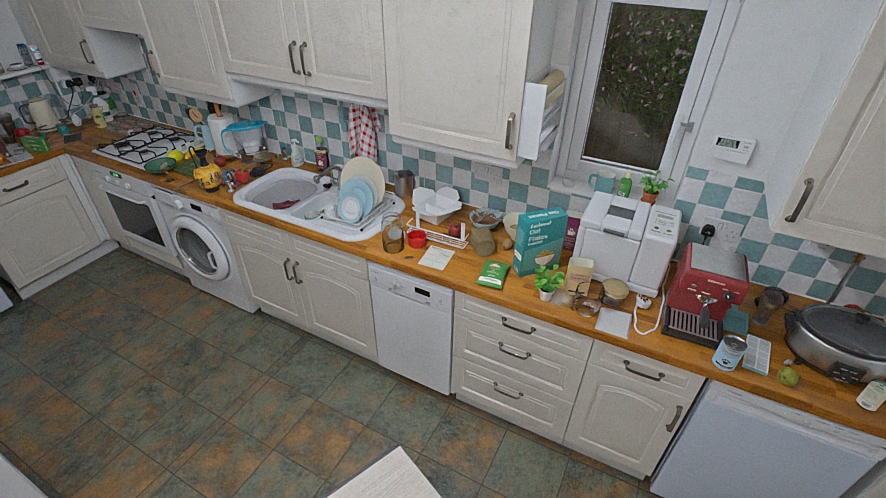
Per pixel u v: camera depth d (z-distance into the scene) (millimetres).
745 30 1511
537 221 1801
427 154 2394
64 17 2745
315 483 2141
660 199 2074
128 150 2866
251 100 2540
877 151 1199
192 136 3150
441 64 1754
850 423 1411
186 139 3108
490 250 2059
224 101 2490
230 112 2953
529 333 1856
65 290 3222
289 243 2376
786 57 1496
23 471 2157
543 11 1601
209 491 2102
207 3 2148
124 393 2530
